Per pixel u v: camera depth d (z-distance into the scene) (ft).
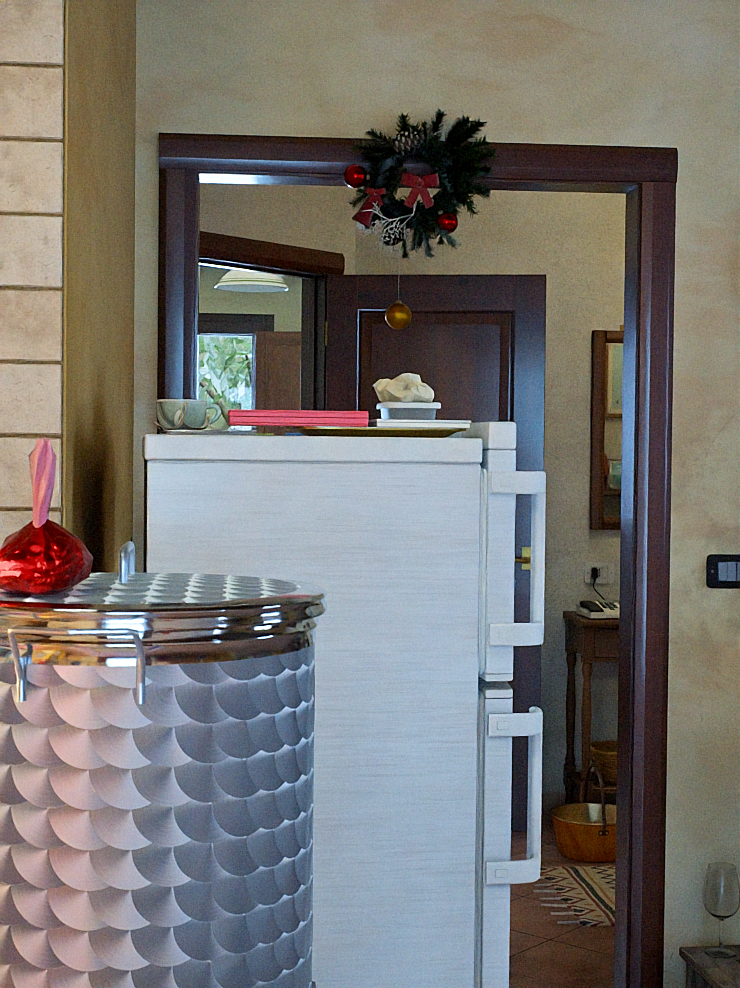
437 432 7.779
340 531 7.574
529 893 16.188
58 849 4.335
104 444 9.163
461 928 7.729
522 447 18.619
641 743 11.991
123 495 10.682
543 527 7.845
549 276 19.629
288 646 4.636
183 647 4.359
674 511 12.011
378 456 7.589
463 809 7.713
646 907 12.026
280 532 7.528
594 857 17.375
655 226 11.881
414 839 7.678
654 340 11.906
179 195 11.553
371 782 7.635
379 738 7.635
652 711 11.986
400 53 11.722
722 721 12.092
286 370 27.862
